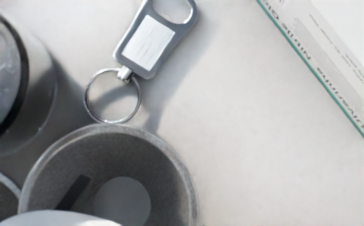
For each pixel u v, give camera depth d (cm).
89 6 28.9
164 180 25.3
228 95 28.3
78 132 23.9
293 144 28.0
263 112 28.2
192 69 28.5
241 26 28.9
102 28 28.8
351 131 28.2
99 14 28.9
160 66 28.1
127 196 27.5
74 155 24.6
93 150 25.0
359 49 21.8
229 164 27.8
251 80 28.5
